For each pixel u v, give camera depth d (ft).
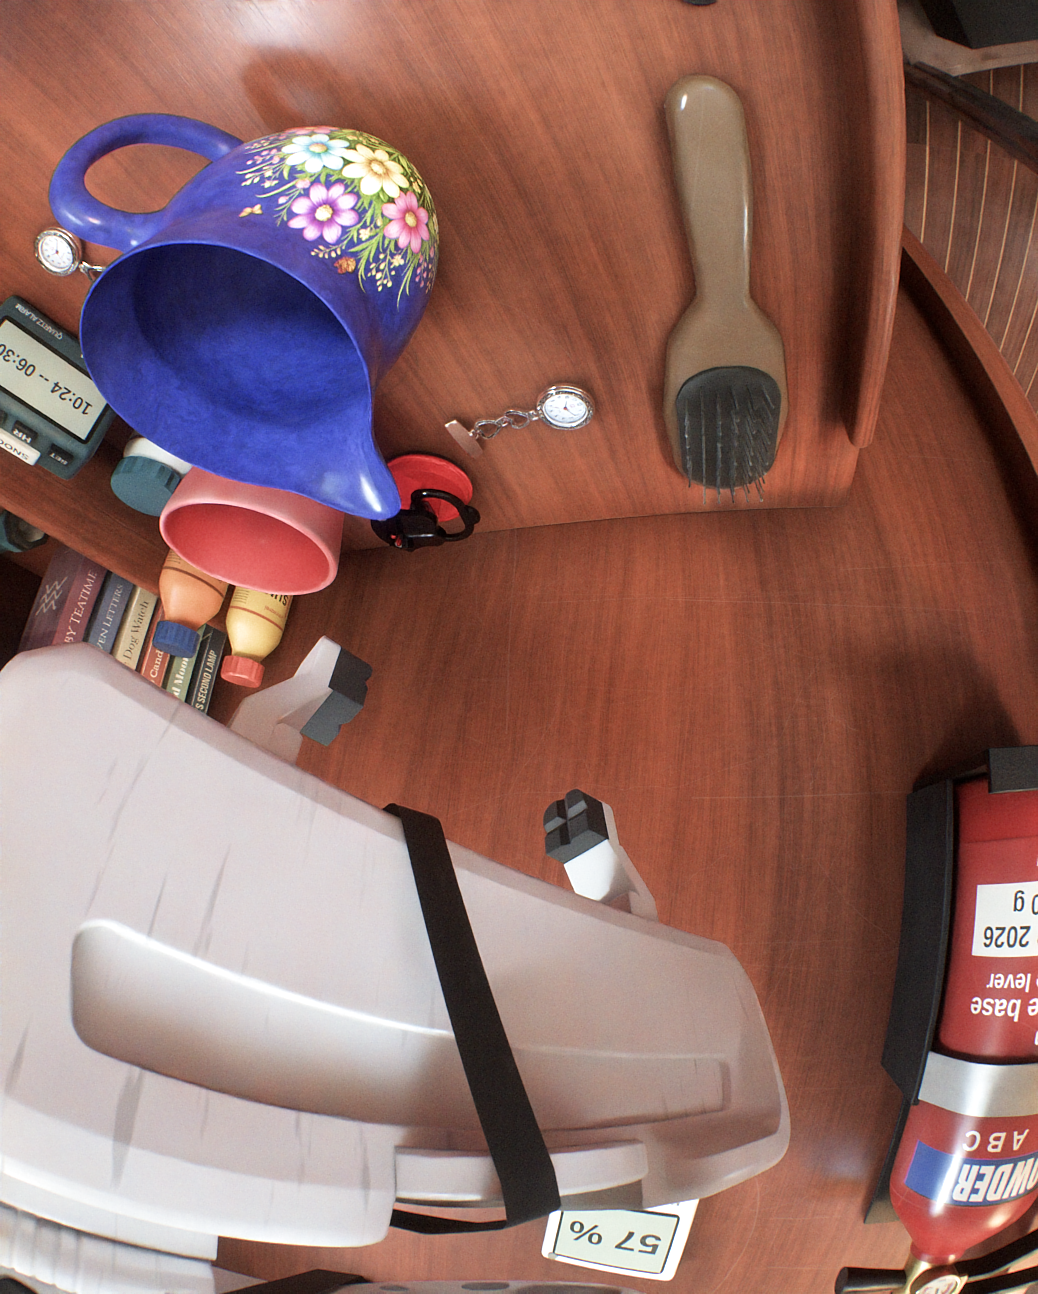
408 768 1.199
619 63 0.321
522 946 0.300
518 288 0.664
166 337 0.466
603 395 0.855
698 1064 0.337
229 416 0.535
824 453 0.871
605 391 0.845
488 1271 0.674
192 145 0.333
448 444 1.031
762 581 1.036
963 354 0.929
